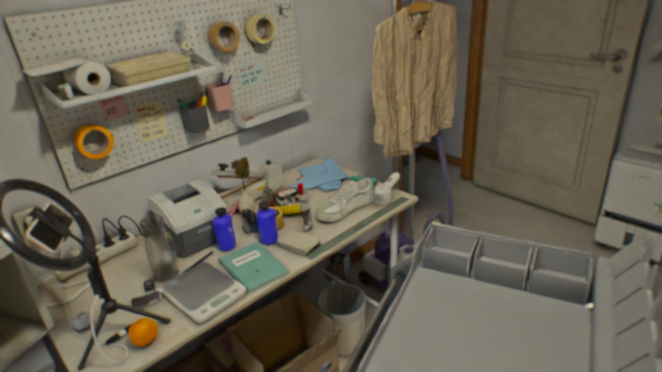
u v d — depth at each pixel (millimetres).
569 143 2816
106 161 1608
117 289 1497
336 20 2126
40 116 1457
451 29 2013
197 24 1678
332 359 1947
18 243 1040
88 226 1262
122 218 1727
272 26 1814
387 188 1828
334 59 2186
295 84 2051
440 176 3582
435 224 1165
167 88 1674
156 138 1700
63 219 1207
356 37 2239
